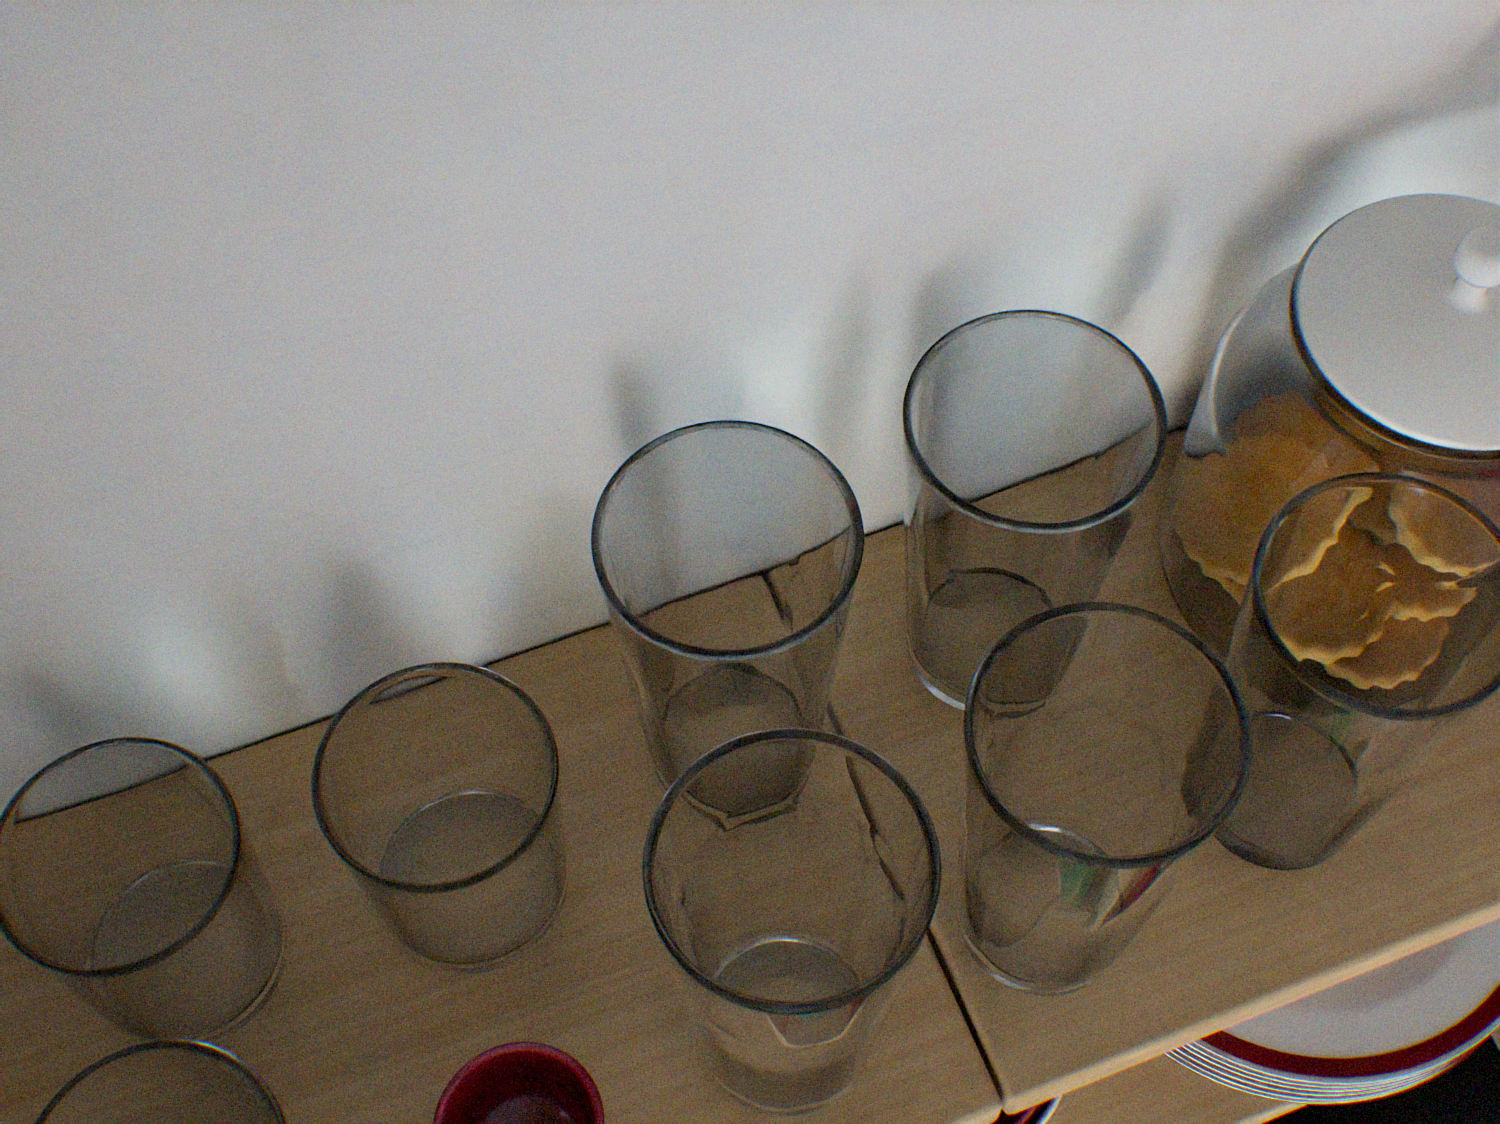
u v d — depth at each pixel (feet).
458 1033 2.151
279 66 1.489
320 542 2.034
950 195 1.945
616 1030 2.154
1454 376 1.945
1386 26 1.985
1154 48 1.873
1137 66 1.886
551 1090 2.004
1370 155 2.176
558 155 1.686
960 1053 2.144
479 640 2.327
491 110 1.612
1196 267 2.235
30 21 1.372
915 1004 2.170
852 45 1.710
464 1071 1.925
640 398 2.036
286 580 2.069
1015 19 1.763
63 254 1.566
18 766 2.175
